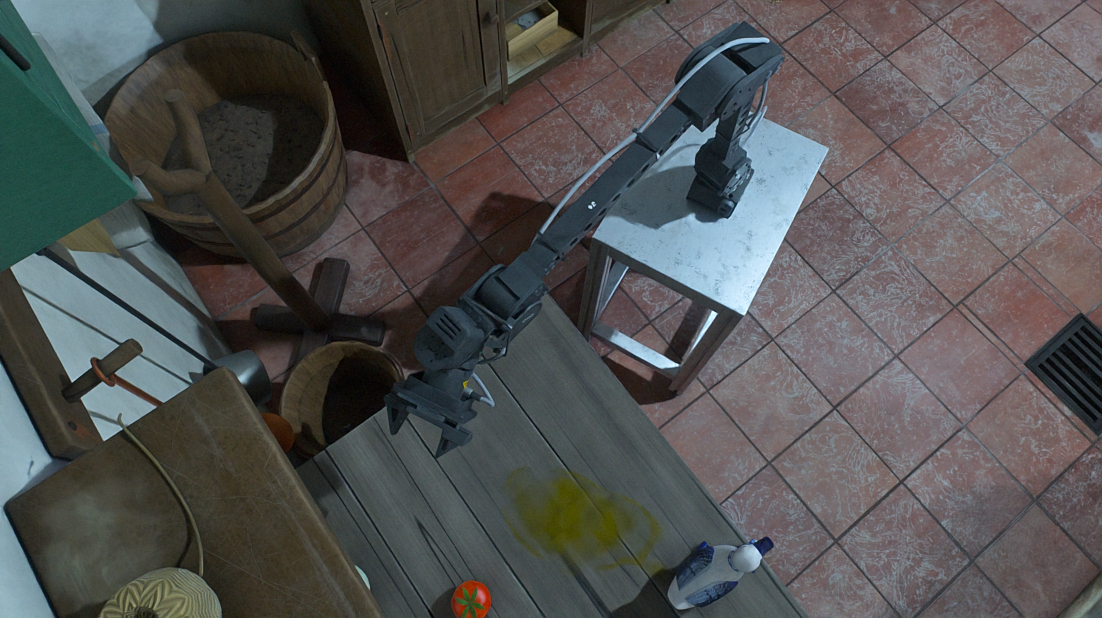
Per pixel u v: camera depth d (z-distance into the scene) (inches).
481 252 85.70
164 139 83.82
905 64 96.81
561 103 93.62
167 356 53.98
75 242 42.46
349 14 70.83
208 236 75.67
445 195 88.40
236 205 55.75
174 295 70.75
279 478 23.99
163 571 21.26
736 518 75.22
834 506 75.83
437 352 34.95
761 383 80.52
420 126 85.31
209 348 70.01
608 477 45.64
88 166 22.65
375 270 84.62
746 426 78.73
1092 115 94.36
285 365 80.29
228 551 23.14
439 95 83.42
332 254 85.26
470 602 41.02
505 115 92.74
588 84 94.73
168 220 72.48
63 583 22.71
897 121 93.49
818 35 98.33
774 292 84.51
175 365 54.43
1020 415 79.72
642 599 43.09
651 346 81.86
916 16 99.82
